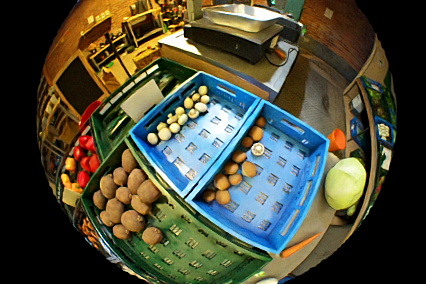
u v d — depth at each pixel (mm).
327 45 1957
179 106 502
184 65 587
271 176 341
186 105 495
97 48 1719
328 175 242
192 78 476
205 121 476
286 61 494
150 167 308
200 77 515
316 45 2215
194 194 242
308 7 1562
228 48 455
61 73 497
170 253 192
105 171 309
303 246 141
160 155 401
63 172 255
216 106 516
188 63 610
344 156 989
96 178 255
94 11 926
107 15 1299
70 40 798
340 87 1768
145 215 271
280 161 377
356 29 836
